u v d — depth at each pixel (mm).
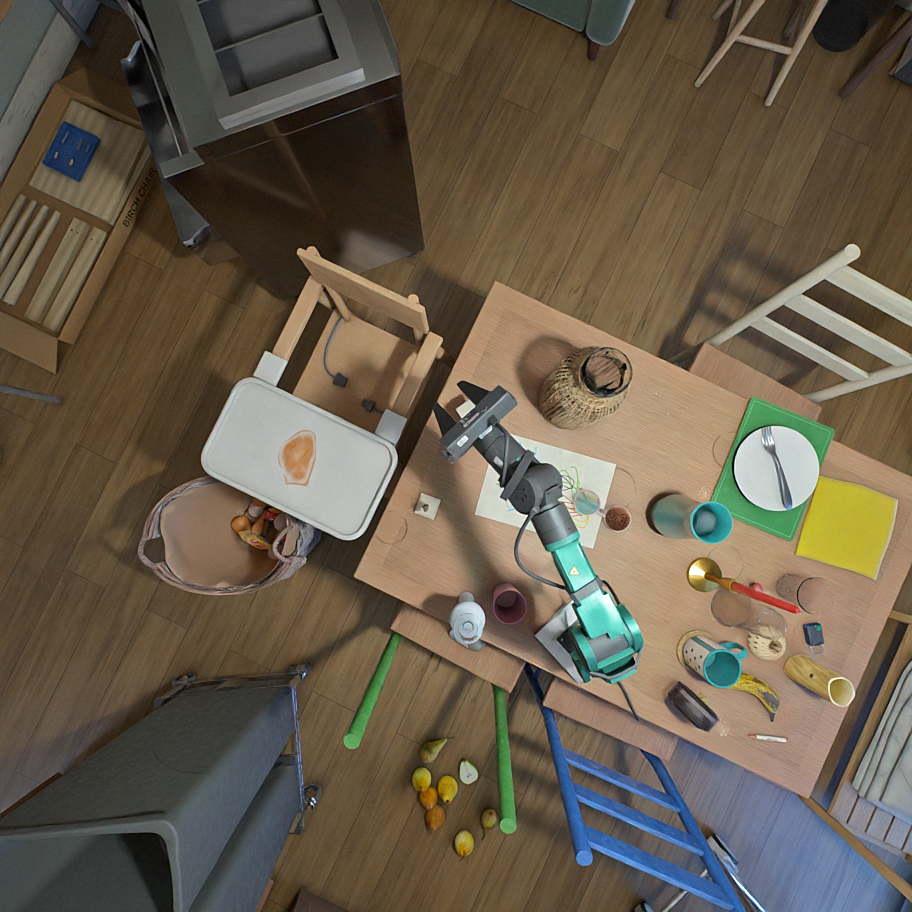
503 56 1879
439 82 1877
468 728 1783
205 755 1197
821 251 1844
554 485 665
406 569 1061
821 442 1061
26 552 1815
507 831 895
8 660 1801
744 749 1043
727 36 1712
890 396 1822
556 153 1864
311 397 1269
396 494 1068
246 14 1044
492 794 1774
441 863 1765
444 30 1884
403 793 1775
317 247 1501
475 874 1763
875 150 1858
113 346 1843
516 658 1349
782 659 1050
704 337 1834
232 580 1472
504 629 1056
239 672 1795
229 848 1225
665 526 978
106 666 1798
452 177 1862
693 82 1872
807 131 1862
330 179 1228
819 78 1870
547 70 1876
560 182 1859
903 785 1498
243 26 1066
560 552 654
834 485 1059
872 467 1065
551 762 1777
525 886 1761
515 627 1056
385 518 1066
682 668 1051
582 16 1711
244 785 1242
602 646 648
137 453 1828
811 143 1860
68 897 1058
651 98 1870
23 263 1820
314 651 1796
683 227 1850
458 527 1064
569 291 1843
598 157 1862
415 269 1849
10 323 1789
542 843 1766
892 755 1555
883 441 1816
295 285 1678
